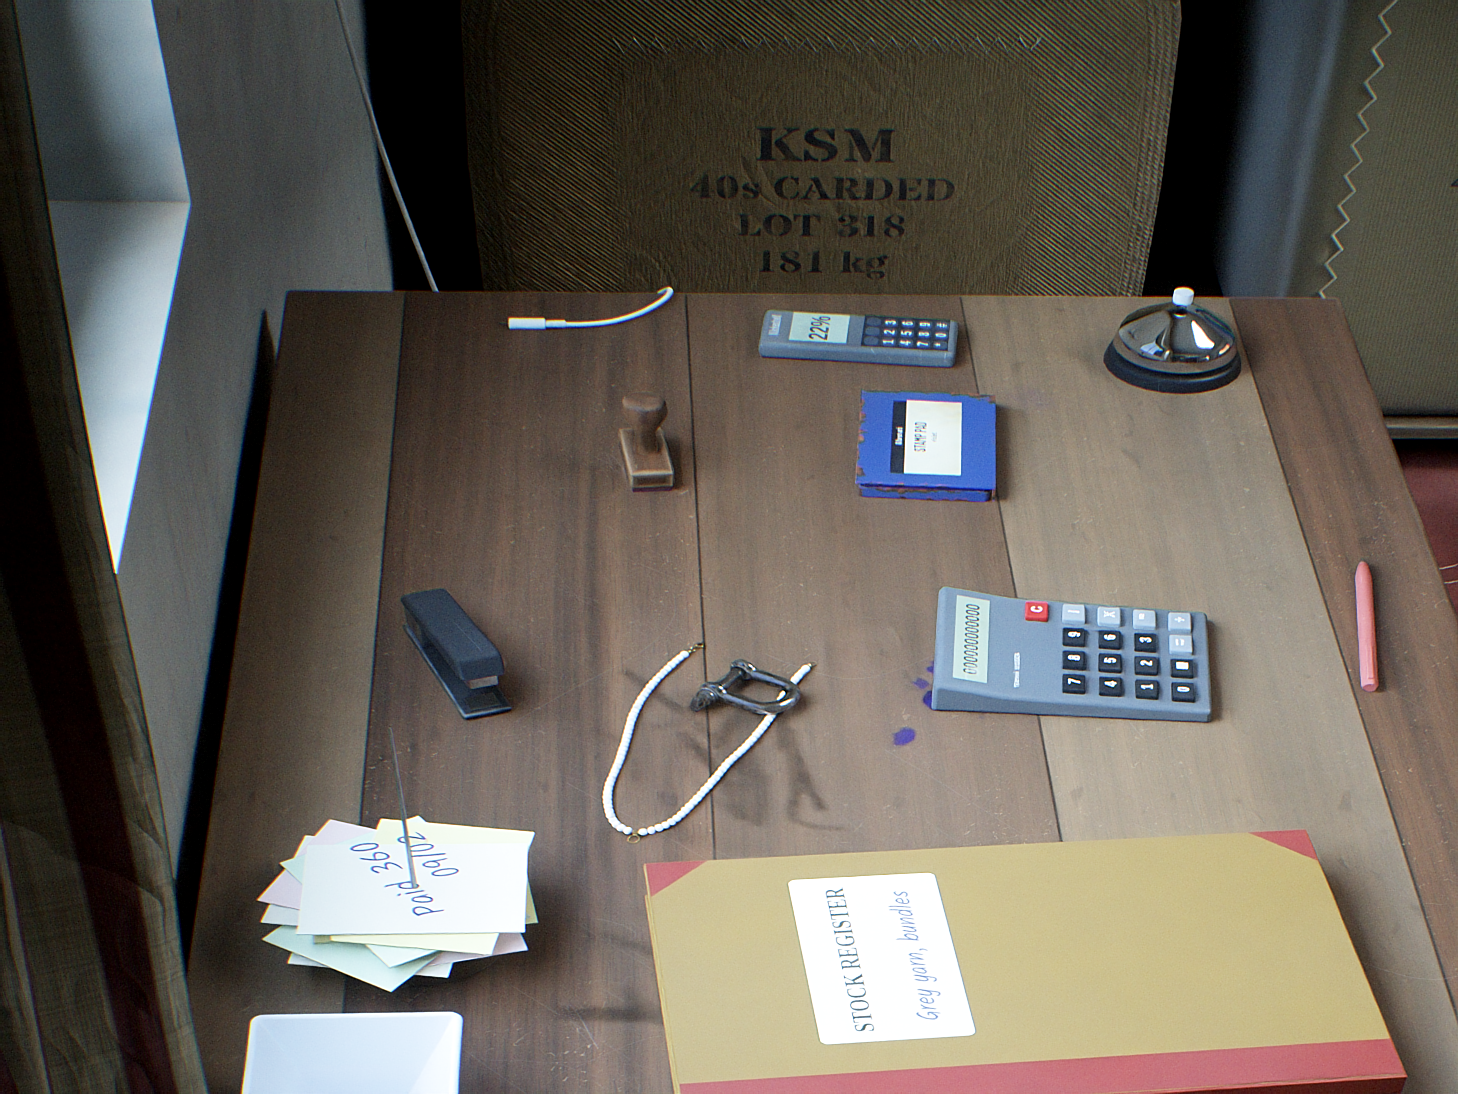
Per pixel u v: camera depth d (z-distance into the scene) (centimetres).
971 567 165.7
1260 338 186.5
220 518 163.4
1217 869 143.2
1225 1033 134.6
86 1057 66.2
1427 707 158.6
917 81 255.8
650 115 256.6
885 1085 130.7
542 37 249.3
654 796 148.9
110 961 63.6
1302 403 181.0
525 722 152.7
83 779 58.4
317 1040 129.3
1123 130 262.5
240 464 172.0
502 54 250.6
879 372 180.5
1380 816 151.4
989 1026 134.0
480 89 254.7
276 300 191.1
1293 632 163.0
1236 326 187.4
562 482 169.4
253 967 137.8
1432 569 168.4
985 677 155.3
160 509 143.7
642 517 167.3
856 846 147.0
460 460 170.5
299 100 207.6
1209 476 174.2
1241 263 295.0
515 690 154.7
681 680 156.2
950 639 157.1
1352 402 181.4
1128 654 158.5
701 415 175.7
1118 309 188.0
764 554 165.4
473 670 150.0
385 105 277.0
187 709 149.9
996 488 171.8
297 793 147.4
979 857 142.8
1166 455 175.6
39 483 50.8
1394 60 256.1
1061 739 154.5
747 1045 132.1
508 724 152.5
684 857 145.6
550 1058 134.5
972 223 269.6
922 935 138.3
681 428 174.5
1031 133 261.6
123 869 61.1
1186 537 169.3
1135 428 177.6
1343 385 182.8
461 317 182.3
